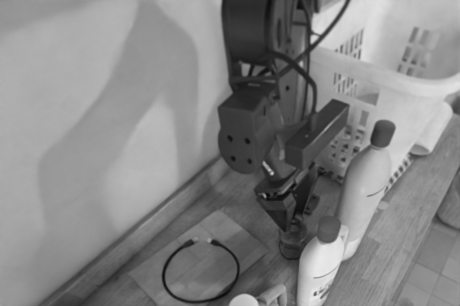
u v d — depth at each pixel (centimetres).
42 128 34.0
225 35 24.9
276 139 32.8
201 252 56.7
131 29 36.7
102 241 49.7
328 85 48.9
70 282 47.5
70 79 33.9
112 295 52.0
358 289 54.2
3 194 34.1
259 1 22.9
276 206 38.7
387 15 68.3
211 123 57.6
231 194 65.3
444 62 69.8
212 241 56.7
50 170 37.1
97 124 39.1
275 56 24.3
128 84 39.9
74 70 33.8
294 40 38.9
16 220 36.7
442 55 69.1
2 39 27.6
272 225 61.2
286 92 43.7
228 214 62.4
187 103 50.1
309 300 44.7
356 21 62.2
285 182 35.5
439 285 159.1
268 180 37.9
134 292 52.4
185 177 59.2
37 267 42.2
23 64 29.8
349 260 57.4
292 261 56.8
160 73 43.0
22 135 32.7
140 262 55.6
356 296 53.4
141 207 53.3
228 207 63.4
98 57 35.2
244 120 25.0
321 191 66.7
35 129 33.5
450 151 75.5
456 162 73.3
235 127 25.8
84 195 42.7
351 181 37.4
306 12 31.4
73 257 46.5
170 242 58.2
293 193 45.1
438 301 154.2
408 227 62.1
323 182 68.2
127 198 49.6
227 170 68.2
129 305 51.1
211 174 63.8
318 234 31.4
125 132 43.1
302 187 42.4
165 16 39.4
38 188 36.9
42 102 32.7
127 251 54.0
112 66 37.0
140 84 41.3
